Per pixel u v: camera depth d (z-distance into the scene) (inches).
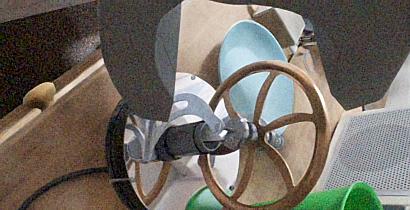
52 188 8.00
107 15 3.87
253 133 7.46
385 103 25.60
